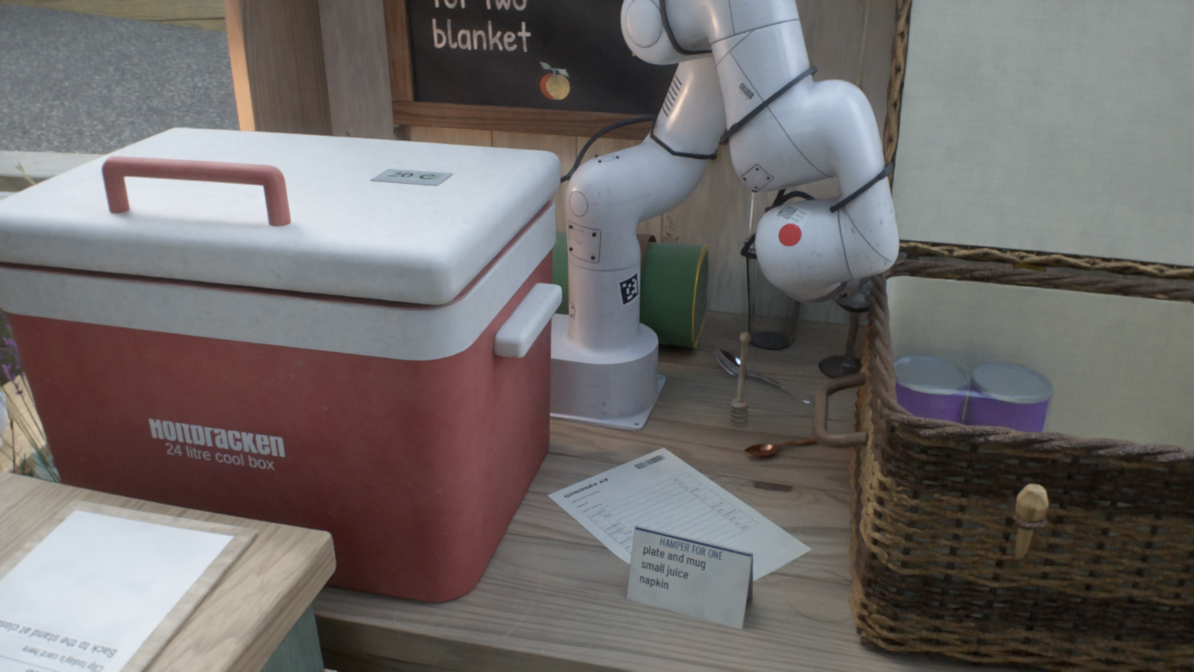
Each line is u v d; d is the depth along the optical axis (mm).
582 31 1202
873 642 740
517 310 800
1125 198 899
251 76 1143
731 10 787
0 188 2295
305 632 685
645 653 739
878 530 710
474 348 716
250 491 774
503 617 774
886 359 733
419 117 1289
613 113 1231
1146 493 634
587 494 928
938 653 729
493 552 837
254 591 621
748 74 796
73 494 714
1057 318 911
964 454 648
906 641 728
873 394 765
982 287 915
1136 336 900
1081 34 890
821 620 773
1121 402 931
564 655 736
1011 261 920
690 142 1021
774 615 778
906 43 927
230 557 644
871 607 735
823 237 814
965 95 919
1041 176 913
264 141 908
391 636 766
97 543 652
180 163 683
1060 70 898
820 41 1152
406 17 1237
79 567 627
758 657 736
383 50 1280
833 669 724
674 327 1157
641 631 761
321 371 703
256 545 664
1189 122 877
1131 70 884
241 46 1122
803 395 1112
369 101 1316
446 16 1233
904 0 909
